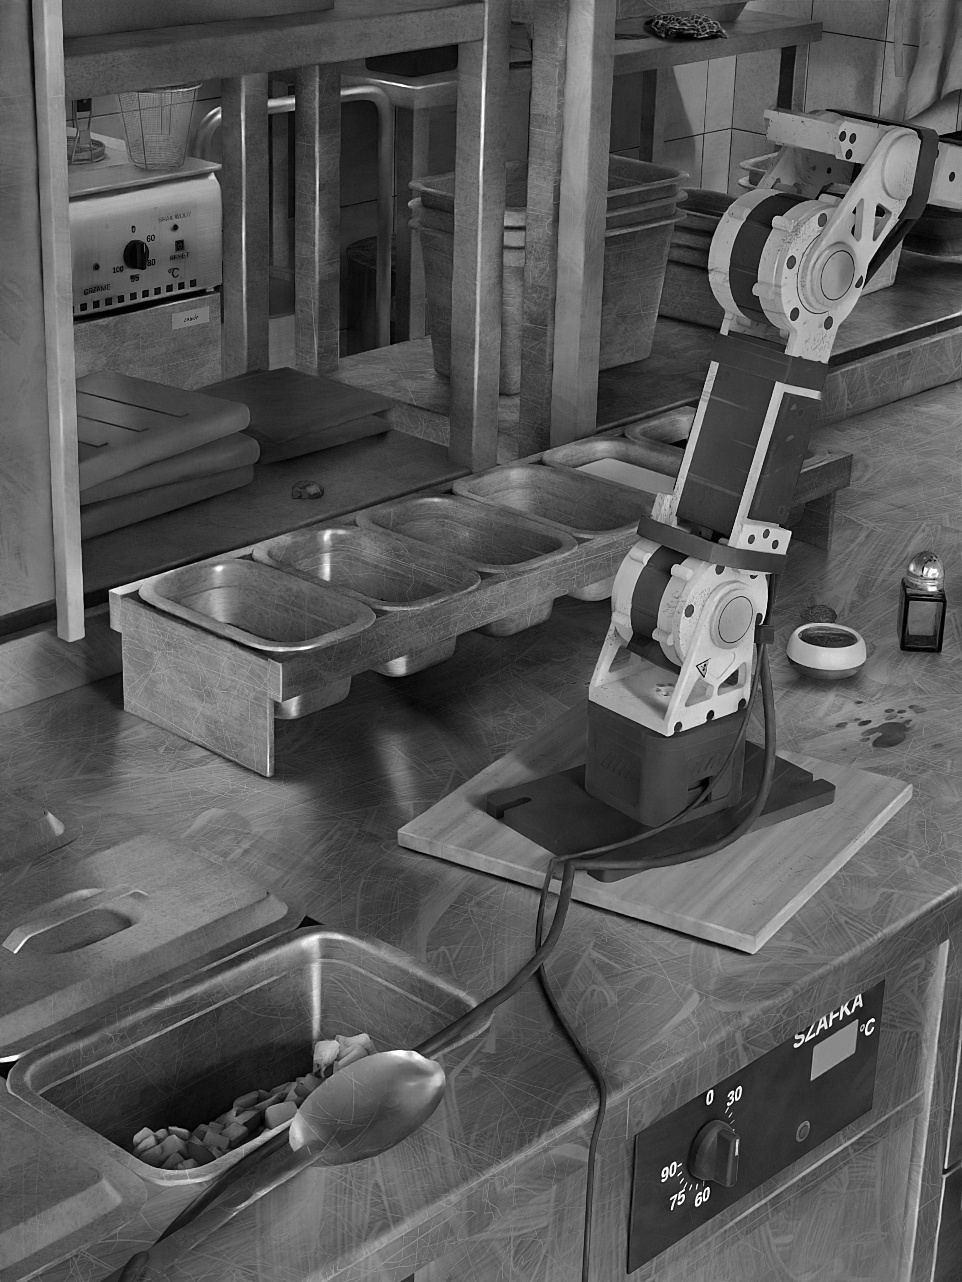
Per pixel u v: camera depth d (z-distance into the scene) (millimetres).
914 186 1588
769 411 1586
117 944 1486
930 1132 1776
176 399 2098
